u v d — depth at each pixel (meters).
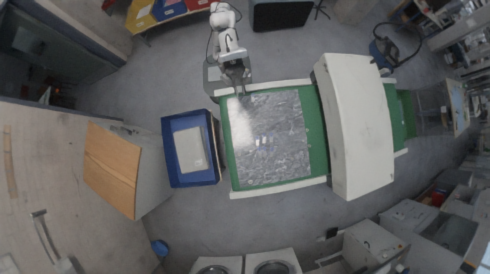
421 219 0.902
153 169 1.085
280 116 0.937
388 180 0.626
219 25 0.496
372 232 1.249
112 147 0.866
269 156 0.927
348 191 0.627
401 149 0.938
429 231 0.719
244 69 0.579
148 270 1.267
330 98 0.704
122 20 1.397
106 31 1.076
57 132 0.618
